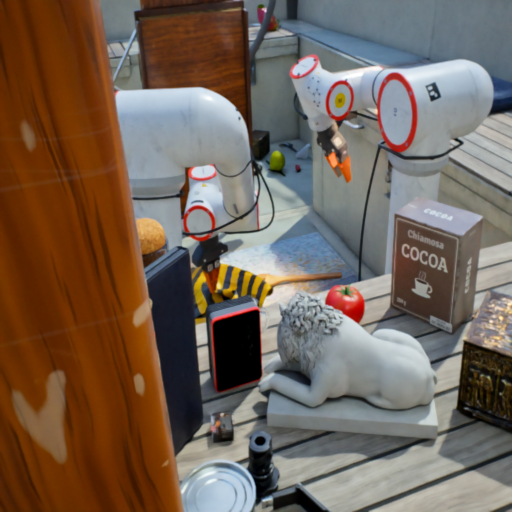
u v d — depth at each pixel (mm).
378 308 899
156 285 594
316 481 638
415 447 668
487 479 628
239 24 1907
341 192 2041
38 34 61
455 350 808
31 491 78
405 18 2384
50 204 67
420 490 622
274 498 599
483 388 680
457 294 816
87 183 67
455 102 1046
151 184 1049
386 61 2270
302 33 2837
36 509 79
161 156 1047
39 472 77
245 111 2009
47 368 73
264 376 781
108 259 71
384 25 2512
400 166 1089
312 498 591
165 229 1080
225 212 1429
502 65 1915
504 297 740
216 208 1430
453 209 848
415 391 670
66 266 70
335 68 2505
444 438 677
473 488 619
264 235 2139
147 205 1068
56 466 78
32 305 70
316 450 671
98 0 64
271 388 724
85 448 79
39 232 67
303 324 688
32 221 67
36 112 63
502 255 1014
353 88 1431
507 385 660
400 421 678
